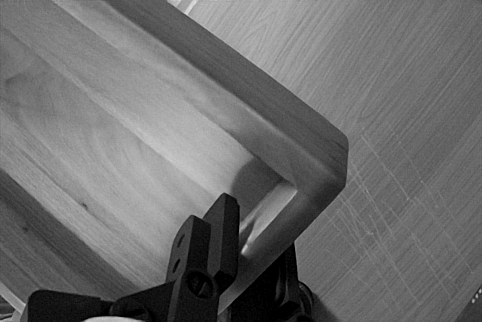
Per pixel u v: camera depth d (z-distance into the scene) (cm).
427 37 41.3
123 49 11.8
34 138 19.0
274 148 11.7
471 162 39.6
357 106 44.8
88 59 16.8
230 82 12.3
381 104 43.7
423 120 41.8
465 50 39.6
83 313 9.4
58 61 17.3
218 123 11.9
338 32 45.5
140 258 19.8
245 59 15.6
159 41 11.5
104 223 19.6
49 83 17.7
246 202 17.2
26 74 17.9
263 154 11.9
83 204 19.6
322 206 12.0
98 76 17.0
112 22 11.6
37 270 19.4
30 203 20.6
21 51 17.6
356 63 44.7
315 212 12.1
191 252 13.0
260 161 16.5
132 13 12.1
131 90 16.8
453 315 40.1
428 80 41.4
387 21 43.1
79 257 20.9
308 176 11.8
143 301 10.5
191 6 135.3
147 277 20.1
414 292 42.1
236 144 16.5
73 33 16.6
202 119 16.5
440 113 41.0
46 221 20.7
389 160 43.4
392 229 43.3
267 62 49.1
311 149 12.0
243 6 50.4
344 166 12.7
